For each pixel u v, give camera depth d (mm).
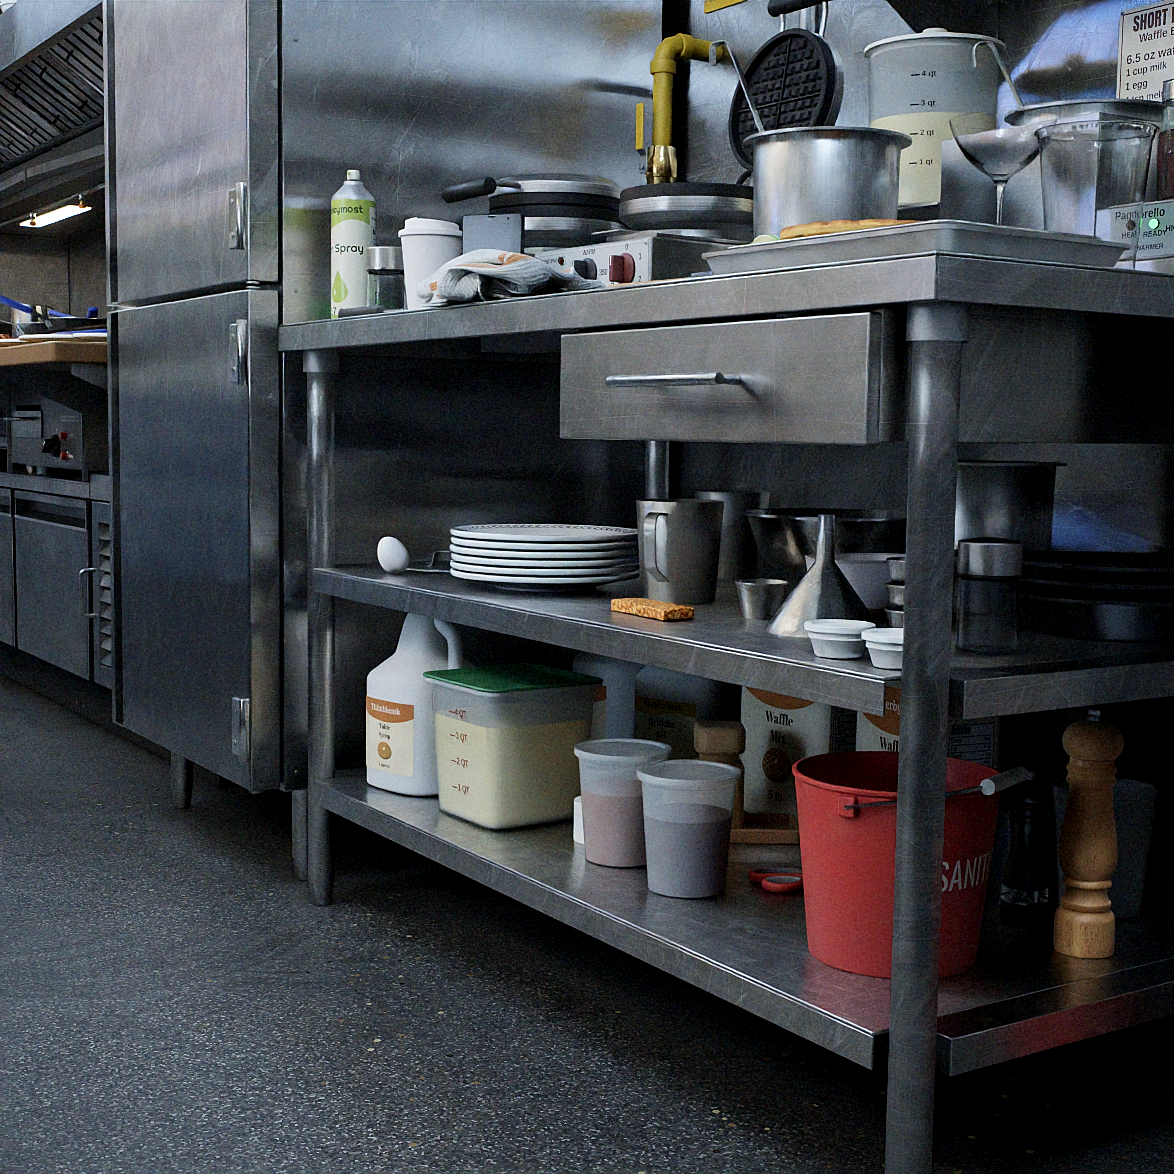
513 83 2696
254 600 2537
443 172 2642
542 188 2423
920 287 1355
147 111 2829
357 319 2243
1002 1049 1503
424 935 2395
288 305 2520
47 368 3416
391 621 2664
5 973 2204
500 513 2756
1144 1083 1886
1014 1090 1861
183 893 2591
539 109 2728
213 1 2557
